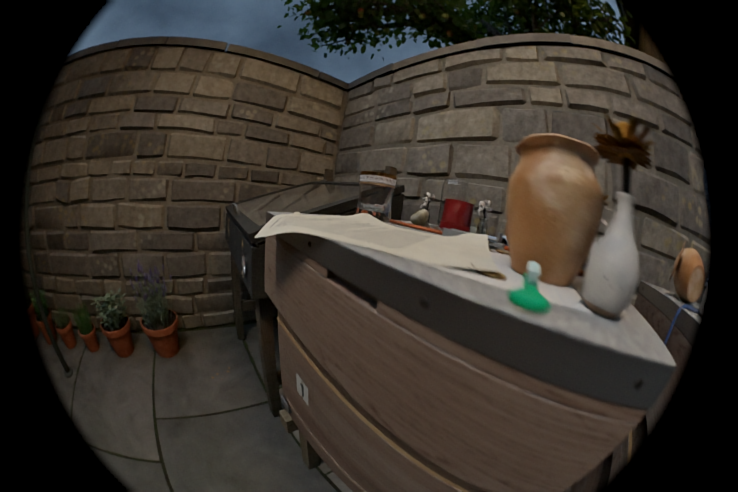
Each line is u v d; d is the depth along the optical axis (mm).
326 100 1320
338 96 1374
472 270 152
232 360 899
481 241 300
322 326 214
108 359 383
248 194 1147
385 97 1126
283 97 1119
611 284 63
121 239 637
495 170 703
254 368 904
